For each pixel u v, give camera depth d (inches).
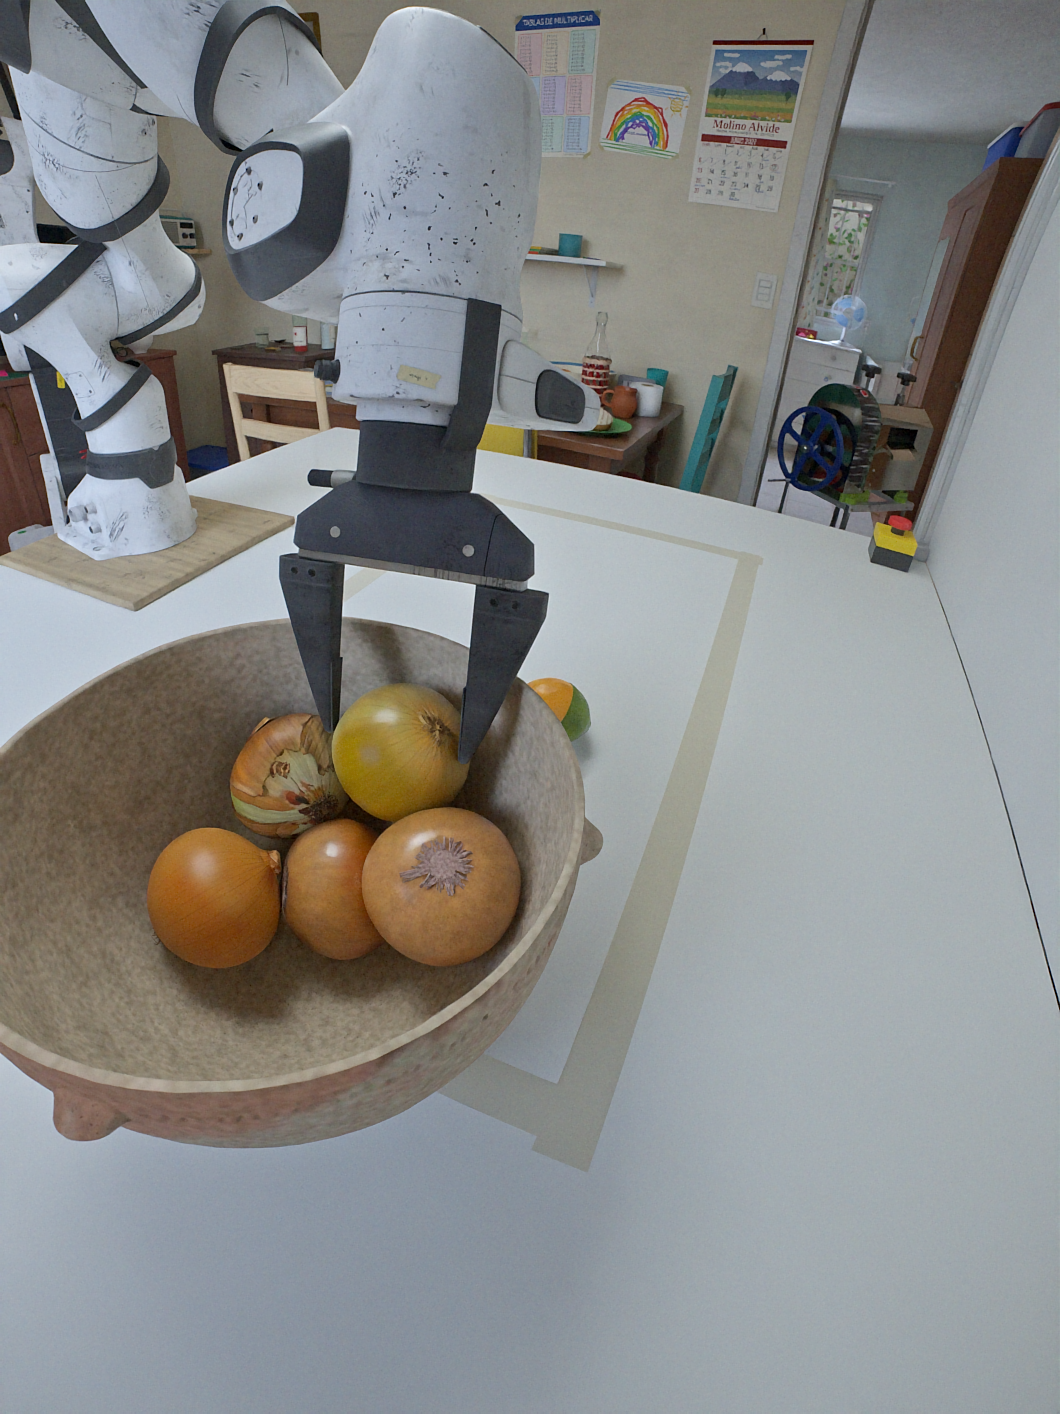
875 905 18.32
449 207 9.43
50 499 66.45
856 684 28.49
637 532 40.80
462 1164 11.98
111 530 31.10
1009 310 33.69
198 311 29.30
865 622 33.78
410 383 10.30
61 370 26.65
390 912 12.17
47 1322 9.36
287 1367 9.15
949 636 33.63
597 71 69.80
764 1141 12.69
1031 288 31.23
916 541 43.16
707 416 70.50
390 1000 14.14
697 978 16.10
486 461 50.81
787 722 25.64
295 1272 10.11
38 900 10.90
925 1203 11.67
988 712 26.37
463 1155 12.14
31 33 15.41
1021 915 18.12
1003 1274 10.82
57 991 10.17
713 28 63.68
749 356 82.67
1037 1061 14.25
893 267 171.35
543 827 13.56
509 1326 9.79
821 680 28.48
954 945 17.16
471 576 12.55
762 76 64.27
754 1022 15.11
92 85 16.81
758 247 74.71
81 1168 10.97
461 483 11.96
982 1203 11.71
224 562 33.07
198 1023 12.53
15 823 10.68
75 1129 6.64
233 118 14.22
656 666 28.16
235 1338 9.36
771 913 17.95
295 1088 6.80
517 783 14.69
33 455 78.25
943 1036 14.80
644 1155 12.38
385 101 9.08
